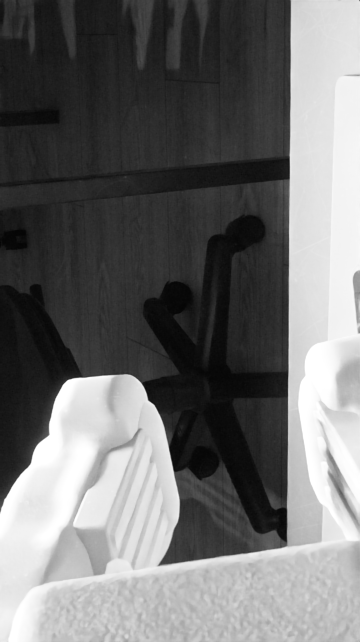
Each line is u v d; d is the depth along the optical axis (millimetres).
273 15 1745
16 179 2791
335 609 81
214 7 1888
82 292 2540
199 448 2106
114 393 186
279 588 85
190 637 81
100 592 89
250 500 1821
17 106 2715
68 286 2604
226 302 1839
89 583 90
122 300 2364
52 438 186
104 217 2381
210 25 1907
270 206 1829
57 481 178
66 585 91
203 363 1851
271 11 1748
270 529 1815
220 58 1895
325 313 512
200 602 85
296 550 89
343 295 493
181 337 1969
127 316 2354
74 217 2517
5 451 1750
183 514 2263
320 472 191
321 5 482
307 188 510
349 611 81
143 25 2111
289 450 555
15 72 2695
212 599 85
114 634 83
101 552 163
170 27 2025
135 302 2312
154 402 1803
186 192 2062
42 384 1580
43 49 2531
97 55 2298
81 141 2426
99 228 2411
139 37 2131
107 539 162
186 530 2262
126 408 185
